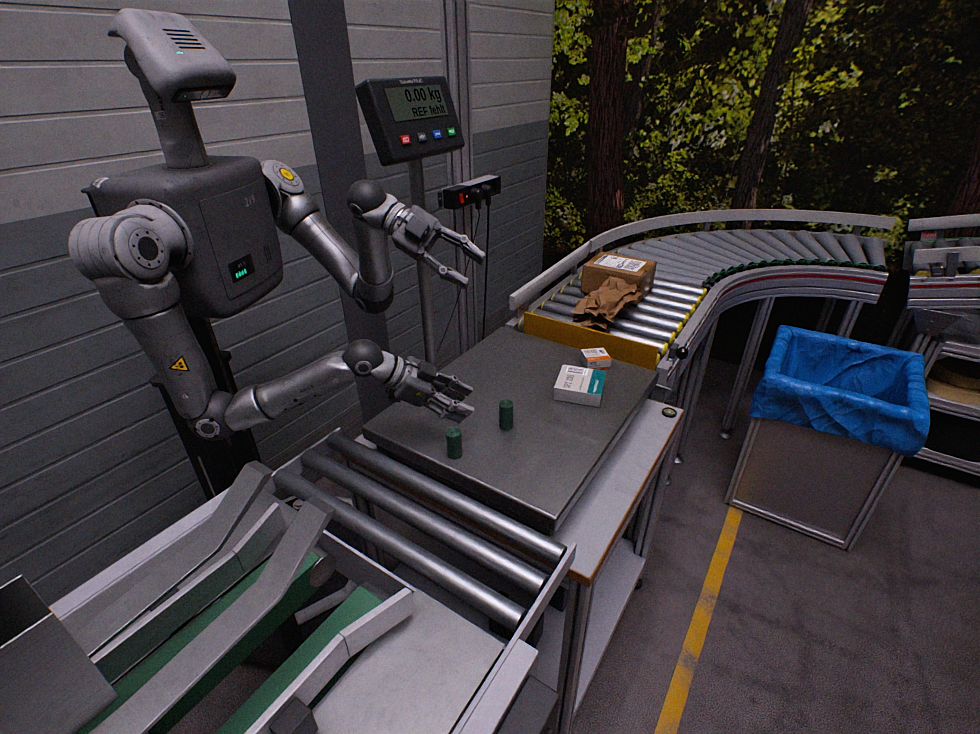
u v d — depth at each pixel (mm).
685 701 1413
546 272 1691
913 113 2075
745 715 1382
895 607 1649
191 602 731
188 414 914
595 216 3035
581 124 2838
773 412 1748
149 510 1578
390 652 708
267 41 1468
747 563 1797
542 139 2936
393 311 2271
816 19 2111
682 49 2417
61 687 459
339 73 1692
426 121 1039
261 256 1054
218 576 758
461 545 866
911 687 1439
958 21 1897
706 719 1375
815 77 2195
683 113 2535
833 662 1501
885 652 1525
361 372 938
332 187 1800
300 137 1643
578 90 2766
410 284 2316
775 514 1952
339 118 1743
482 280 2826
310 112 1644
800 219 2324
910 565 1784
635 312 1612
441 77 1078
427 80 1044
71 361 1288
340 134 1765
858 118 2176
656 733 1347
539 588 794
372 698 657
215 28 1345
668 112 2570
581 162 2935
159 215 829
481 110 2386
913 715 1378
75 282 1247
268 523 839
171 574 628
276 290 1732
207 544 661
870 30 2037
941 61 1967
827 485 1777
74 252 763
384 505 951
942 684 1446
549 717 649
